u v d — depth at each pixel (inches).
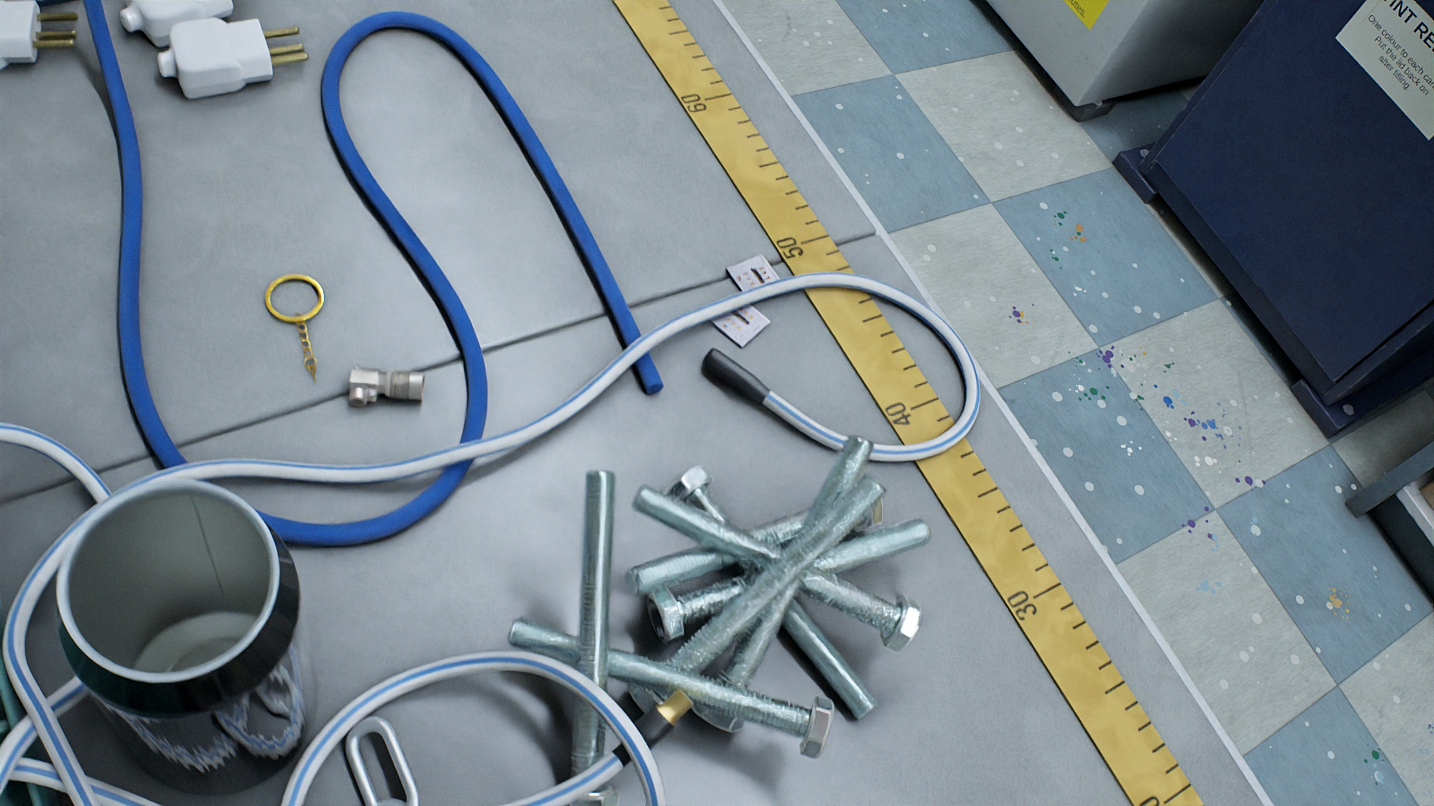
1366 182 62.87
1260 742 57.94
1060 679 18.70
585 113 22.73
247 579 14.75
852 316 21.61
